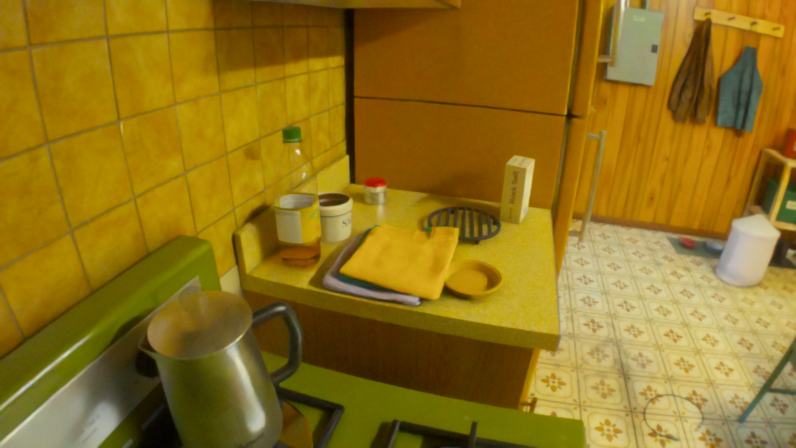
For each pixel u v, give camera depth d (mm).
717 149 2742
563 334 1998
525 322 688
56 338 363
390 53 1099
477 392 756
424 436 520
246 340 398
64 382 347
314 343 819
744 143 2656
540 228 1023
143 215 544
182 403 371
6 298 346
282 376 485
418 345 745
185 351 351
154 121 540
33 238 377
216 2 613
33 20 332
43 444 314
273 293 794
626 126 2893
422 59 1084
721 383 1614
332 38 1053
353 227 1001
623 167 3018
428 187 1227
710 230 2988
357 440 510
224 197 729
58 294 414
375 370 802
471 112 1106
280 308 451
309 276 801
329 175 1117
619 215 3171
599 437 1423
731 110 2566
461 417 550
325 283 755
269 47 789
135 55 482
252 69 748
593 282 2432
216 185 702
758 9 2265
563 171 1103
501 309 722
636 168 2990
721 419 1428
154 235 570
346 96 1204
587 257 2713
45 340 357
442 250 849
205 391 367
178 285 521
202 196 669
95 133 445
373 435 519
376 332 760
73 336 370
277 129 872
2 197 335
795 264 2562
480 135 1125
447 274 804
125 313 432
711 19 2347
